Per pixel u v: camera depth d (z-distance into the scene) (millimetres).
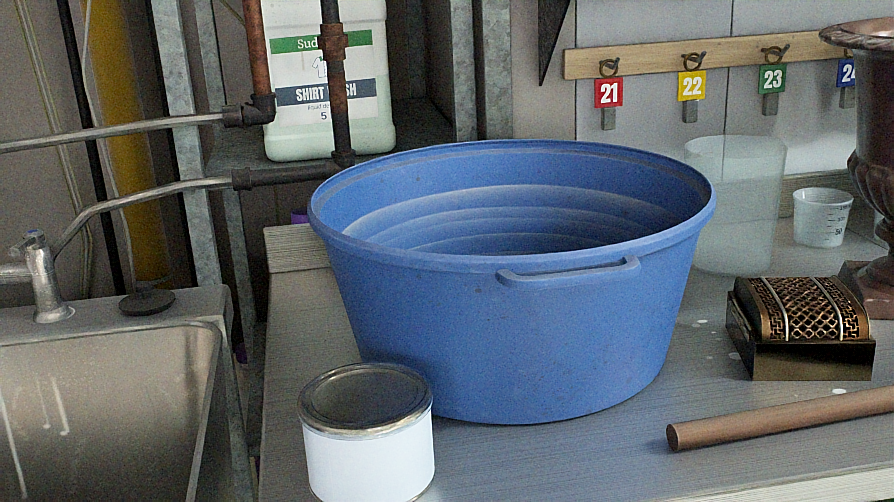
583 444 709
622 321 706
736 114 1216
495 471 680
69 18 2049
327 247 771
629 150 934
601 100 1125
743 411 704
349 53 1189
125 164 2089
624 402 767
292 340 917
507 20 1109
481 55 1163
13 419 1027
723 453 688
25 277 1026
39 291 1033
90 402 1038
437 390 738
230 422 1280
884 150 849
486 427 740
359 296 744
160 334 1028
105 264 2517
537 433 728
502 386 715
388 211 950
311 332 933
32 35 2275
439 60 1519
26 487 1055
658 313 736
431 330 703
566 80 1156
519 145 995
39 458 1047
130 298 1073
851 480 663
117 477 1071
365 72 1201
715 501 646
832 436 702
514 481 667
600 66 1111
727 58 1170
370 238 927
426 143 1296
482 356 701
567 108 1169
